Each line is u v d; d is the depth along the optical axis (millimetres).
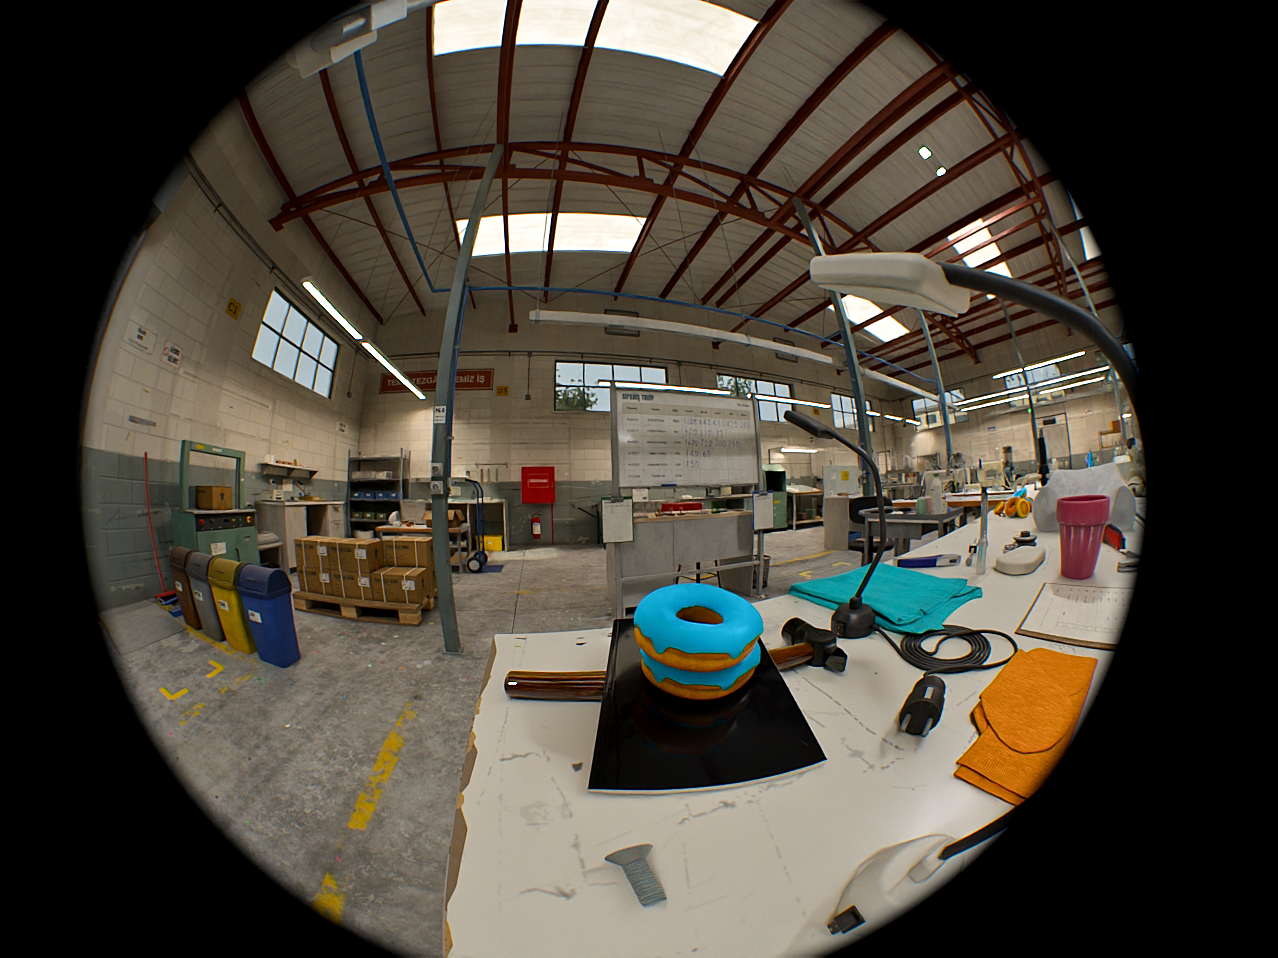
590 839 92
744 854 69
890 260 67
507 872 62
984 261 2480
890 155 1854
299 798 265
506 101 1452
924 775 65
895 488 7894
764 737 155
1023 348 3280
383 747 707
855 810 71
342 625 1658
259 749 338
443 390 1729
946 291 58
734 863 64
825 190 3135
